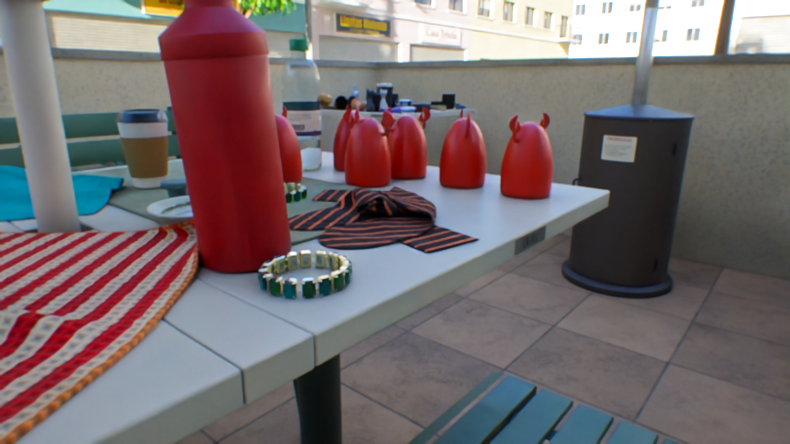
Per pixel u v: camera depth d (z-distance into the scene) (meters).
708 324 1.940
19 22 0.455
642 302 2.132
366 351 1.735
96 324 0.311
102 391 0.254
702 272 2.474
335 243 0.480
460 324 1.931
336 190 0.697
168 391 0.254
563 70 2.874
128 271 0.406
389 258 0.447
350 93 3.622
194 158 0.380
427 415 1.403
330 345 0.327
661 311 2.049
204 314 0.338
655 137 2.004
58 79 2.235
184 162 0.392
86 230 0.550
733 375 1.601
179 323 0.325
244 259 0.405
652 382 1.562
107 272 0.403
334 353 0.331
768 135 2.325
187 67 0.355
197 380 0.264
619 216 2.123
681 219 2.636
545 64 2.919
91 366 0.271
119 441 0.228
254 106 0.378
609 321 1.961
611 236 2.159
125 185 0.735
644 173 2.047
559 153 2.990
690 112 2.510
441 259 0.445
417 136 0.795
